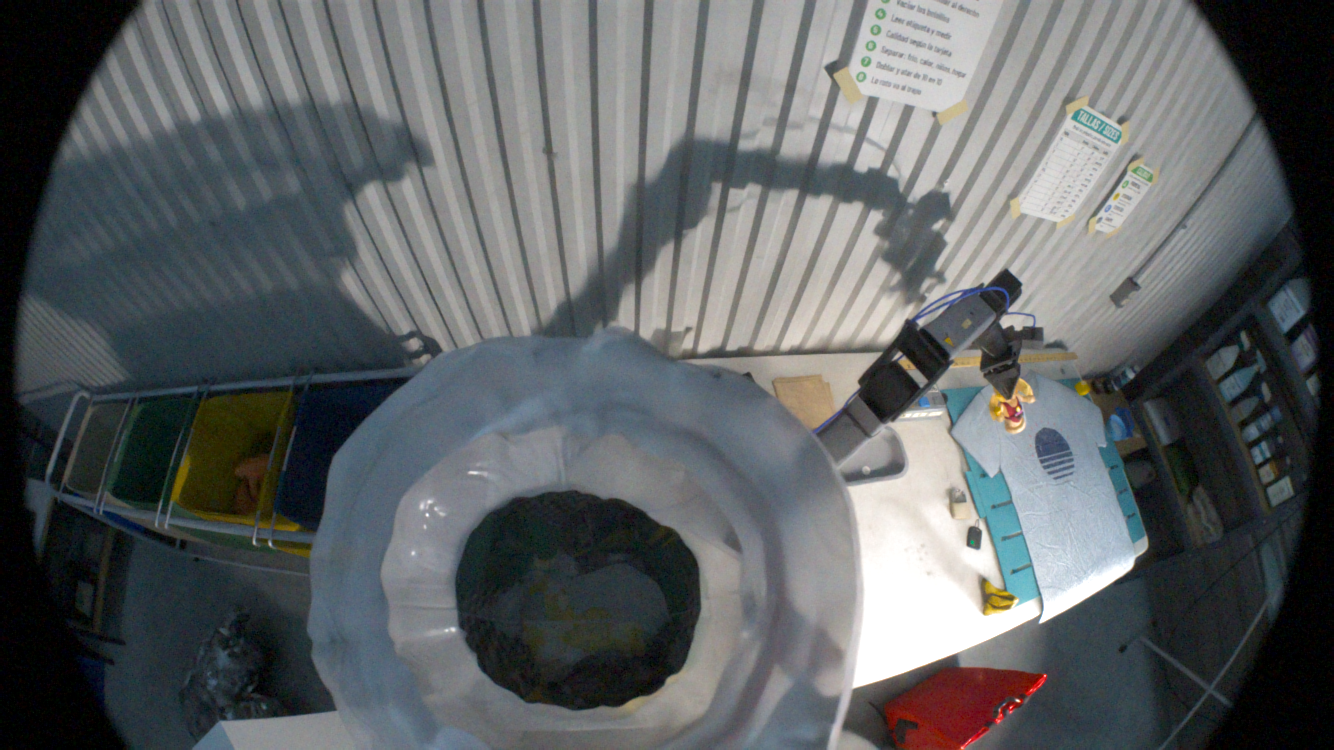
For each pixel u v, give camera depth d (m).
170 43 0.246
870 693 1.232
